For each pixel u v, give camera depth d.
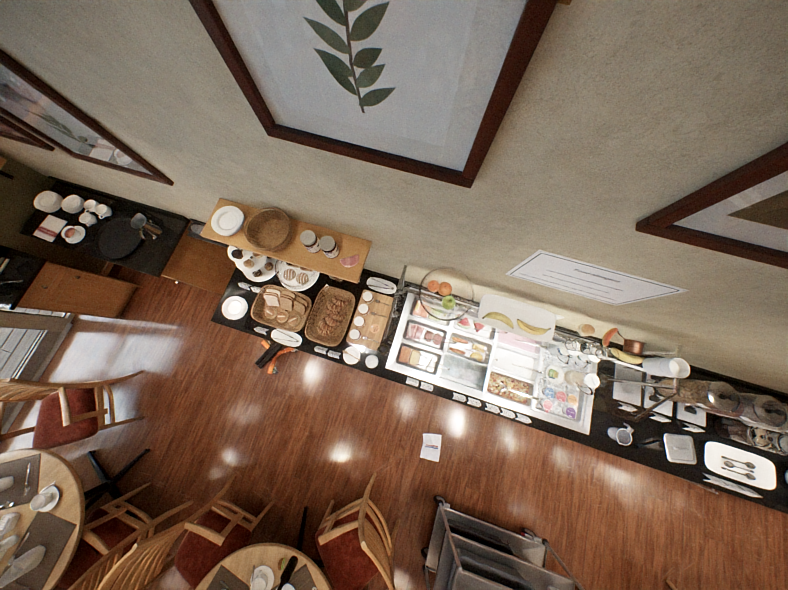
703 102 0.411
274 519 2.358
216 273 2.591
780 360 1.235
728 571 2.229
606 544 2.282
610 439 1.667
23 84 0.946
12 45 0.782
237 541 1.923
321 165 0.869
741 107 0.404
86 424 2.133
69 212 2.099
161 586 2.257
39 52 0.774
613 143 0.511
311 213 1.266
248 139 0.858
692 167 0.510
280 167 0.959
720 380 1.742
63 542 1.733
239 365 2.679
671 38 0.357
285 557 1.694
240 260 1.683
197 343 2.738
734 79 0.377
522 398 1.773
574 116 0.486
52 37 0.702
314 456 2.472
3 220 2.066
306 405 2.579
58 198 2.112
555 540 2.292
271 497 2.398
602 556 2.262
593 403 1.718
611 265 0.909
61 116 1.088
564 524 2.319
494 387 1.791
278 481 2.428
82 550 1.922
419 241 1.194
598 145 0.524
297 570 1.676
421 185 0.809
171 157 1.156
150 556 1.701
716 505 2.340
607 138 0.506
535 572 1.825
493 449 2.465
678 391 1.295
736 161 0.477
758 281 0.763
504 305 1.389
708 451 1.630
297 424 2.540
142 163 1.257
